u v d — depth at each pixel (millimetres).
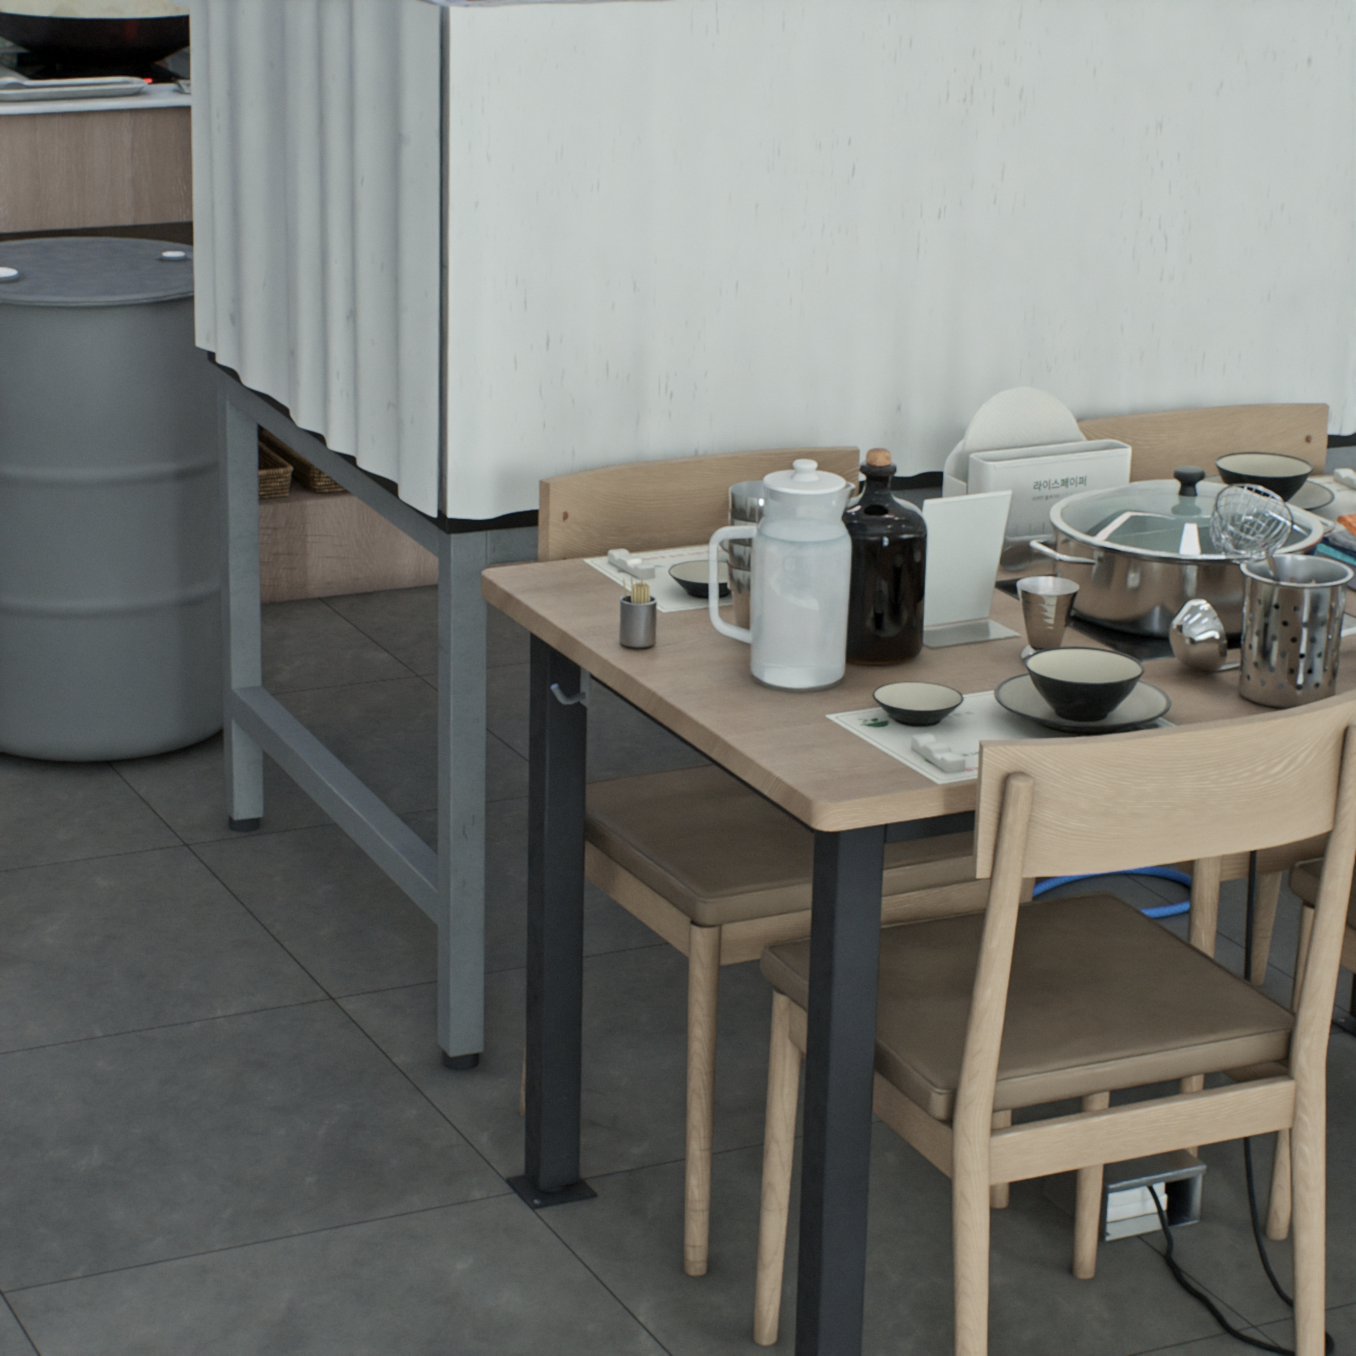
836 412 4185
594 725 5521
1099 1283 3779
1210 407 4277
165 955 4589
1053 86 4167
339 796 4546
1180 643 3448
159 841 4987
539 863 3818
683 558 3825
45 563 5158
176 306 5133
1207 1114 3292
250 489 4876
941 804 3143
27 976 4512
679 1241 3849
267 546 6079
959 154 4148
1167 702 3308
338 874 4880
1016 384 4274
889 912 3770
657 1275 3772
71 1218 3869
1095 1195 3753
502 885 4855
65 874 4857
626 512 3949
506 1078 4246
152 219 5811
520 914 4754
